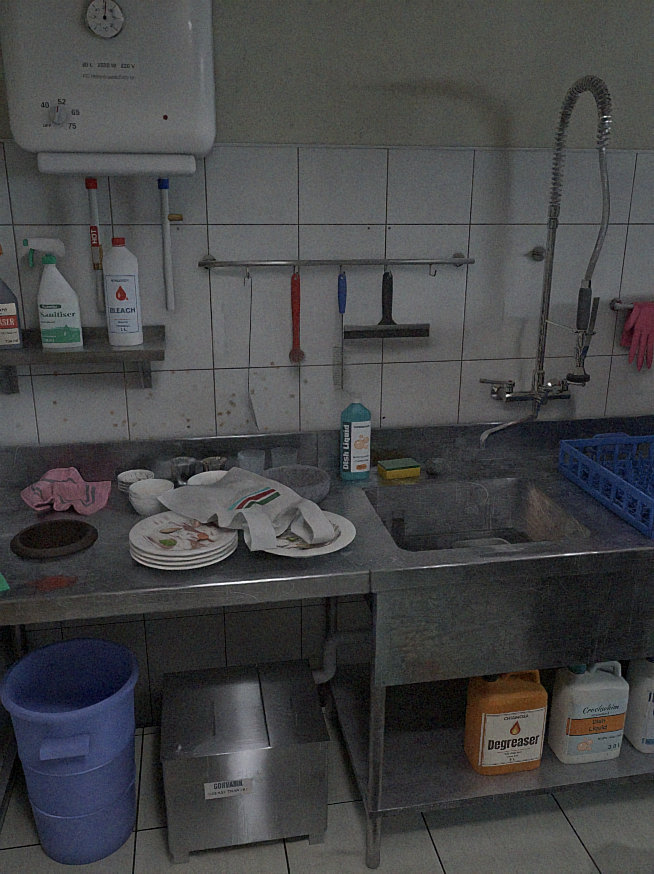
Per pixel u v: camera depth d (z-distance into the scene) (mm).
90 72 1572
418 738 2166
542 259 2244
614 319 2352
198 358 2154
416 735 2178
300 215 2084
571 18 2056
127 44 1569
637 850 2036
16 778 2275
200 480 2031
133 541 1693
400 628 1730
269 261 2053
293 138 2021
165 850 2028
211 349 2153
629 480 2158
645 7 2082
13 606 1522
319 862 1994
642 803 2194
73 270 2021
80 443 2155
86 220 1989
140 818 2132
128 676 2051
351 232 2123
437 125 2079
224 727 1979
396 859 2005
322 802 1996
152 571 1677
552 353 2349
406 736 2174
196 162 1994
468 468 2321
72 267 2018
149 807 2170
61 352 1890
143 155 1668
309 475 2102
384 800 1944
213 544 1689
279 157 2028
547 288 2191
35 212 1961
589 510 2015
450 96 2061
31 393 2100
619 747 2084
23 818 2129
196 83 1617
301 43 1954
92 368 2109
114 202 1988
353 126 2040
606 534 1873
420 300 2220
